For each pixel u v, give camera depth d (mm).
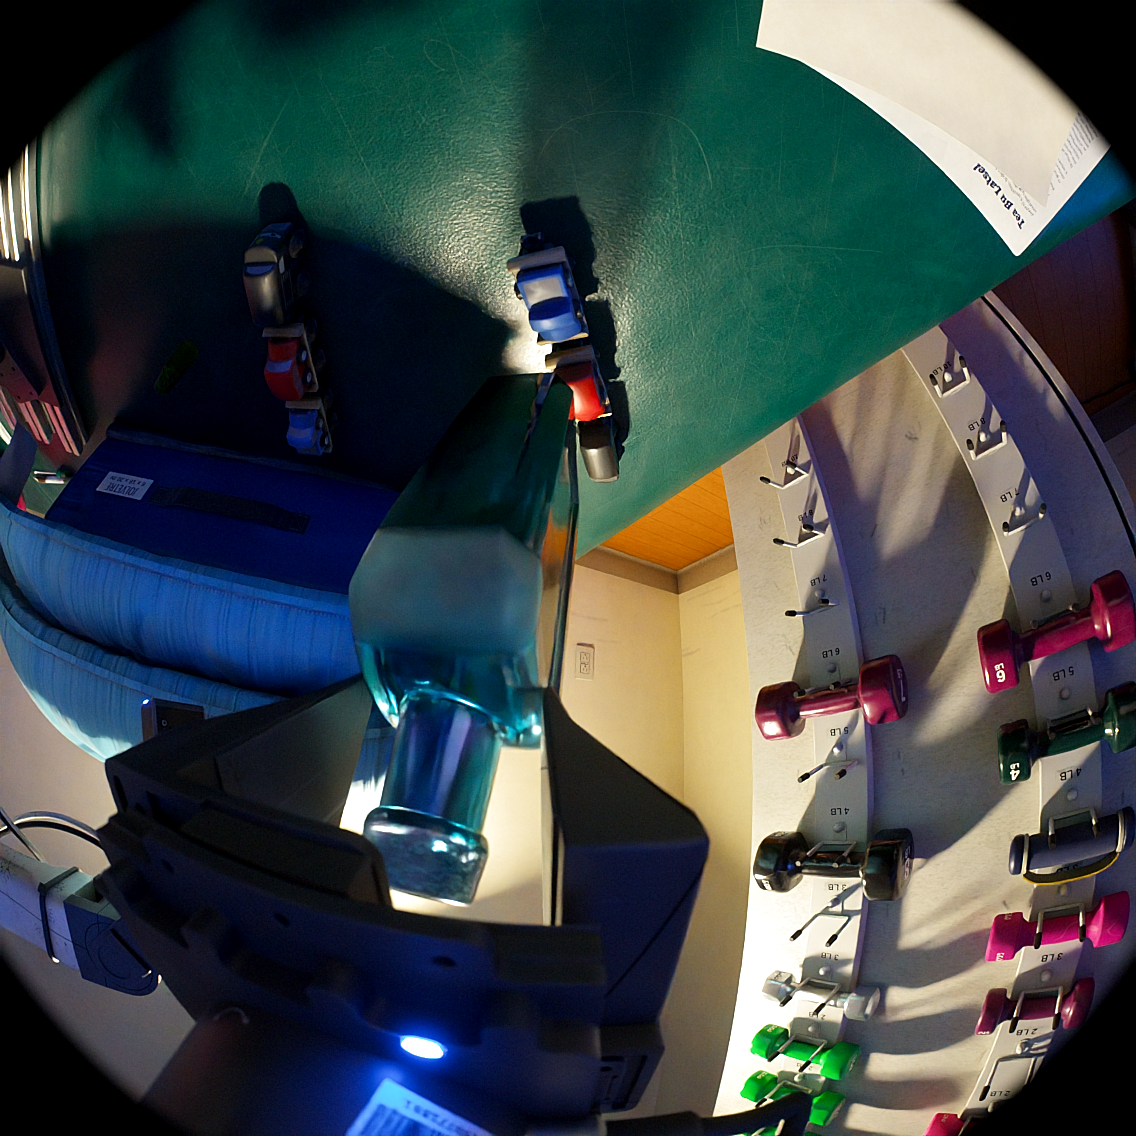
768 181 152
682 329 260
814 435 636
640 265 218
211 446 350
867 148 112
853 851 373
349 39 70
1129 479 469
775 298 226
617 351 283
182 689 234
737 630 1479
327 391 302
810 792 493
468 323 262
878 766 420
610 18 76
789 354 266
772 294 223
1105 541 205
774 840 450
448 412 344
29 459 184
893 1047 183
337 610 290
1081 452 234
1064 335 437
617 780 68
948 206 121
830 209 157
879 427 523
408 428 361
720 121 125
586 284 233
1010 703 290
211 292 197
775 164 141
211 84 59
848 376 280
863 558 522
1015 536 308
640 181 166
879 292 199
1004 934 152
